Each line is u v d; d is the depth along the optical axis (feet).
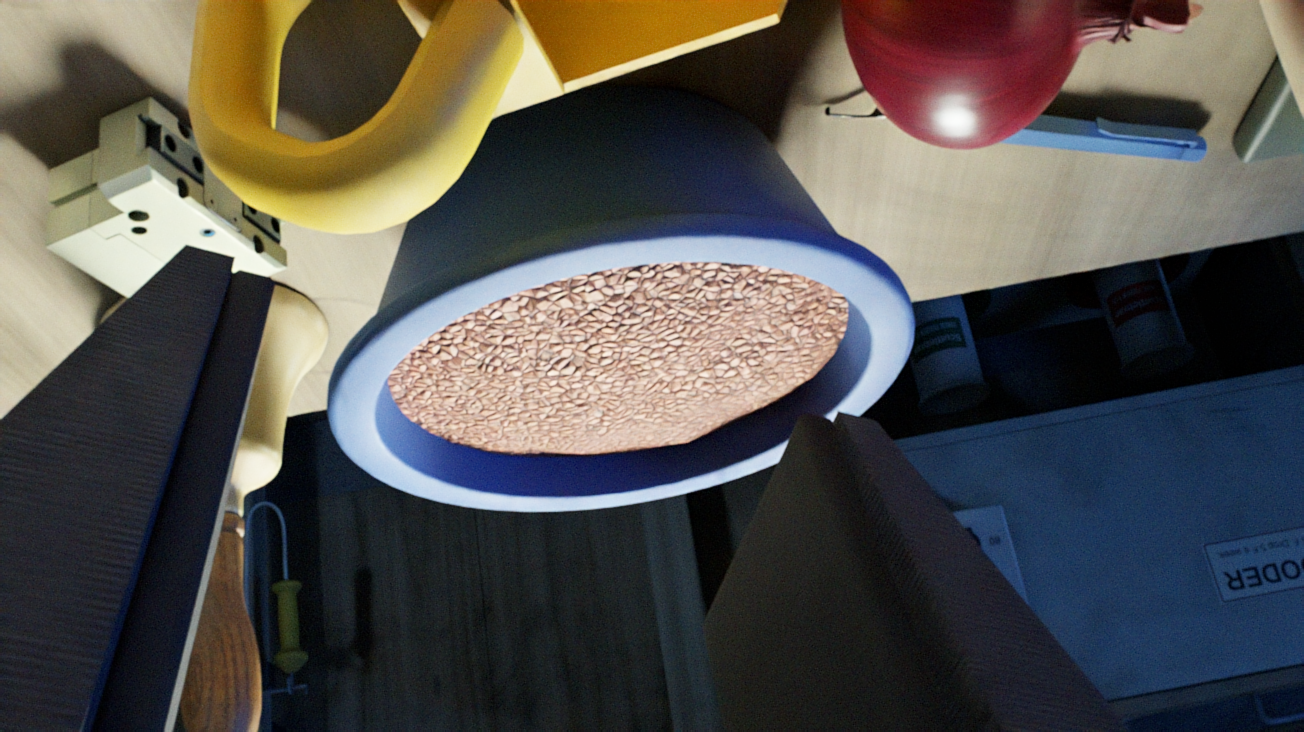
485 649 7.512
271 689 6.786
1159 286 6.521
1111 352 7.974
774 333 1.328
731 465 1.554
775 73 1.317
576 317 1.230
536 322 1.225
